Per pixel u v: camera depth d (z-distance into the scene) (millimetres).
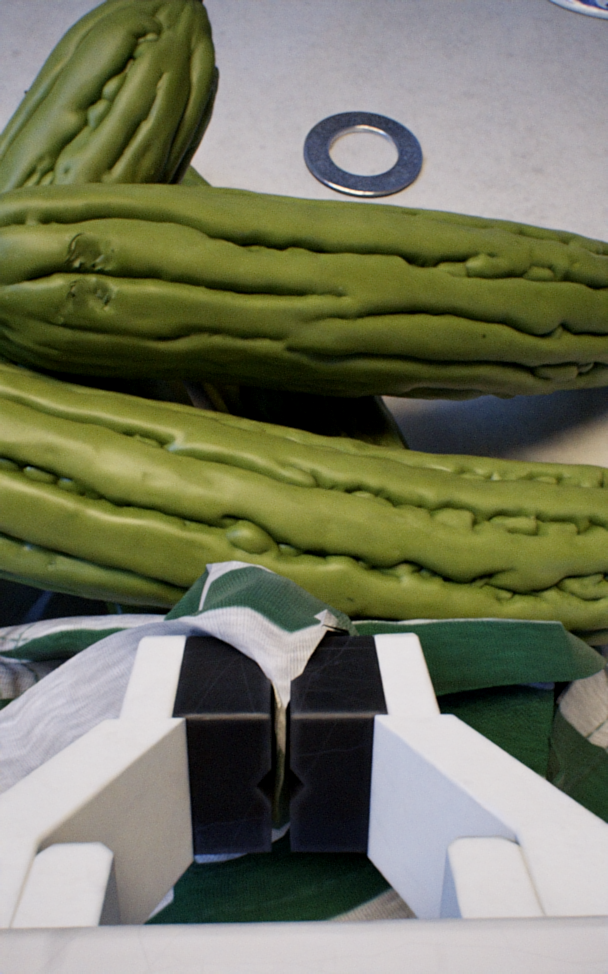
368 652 93
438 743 78
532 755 134
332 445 144
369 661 91
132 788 76
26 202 126
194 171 221
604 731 171
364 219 149
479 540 134
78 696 108
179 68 156
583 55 297
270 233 140
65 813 68
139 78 152
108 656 104
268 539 129
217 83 165
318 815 88
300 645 91
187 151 168
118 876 77
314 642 92
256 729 83
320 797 87
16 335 131
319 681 88
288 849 111
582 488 145
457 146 271
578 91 288
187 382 223
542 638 128
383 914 107
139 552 127
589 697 167
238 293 137
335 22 297
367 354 153
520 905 60
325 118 270
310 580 131
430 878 80
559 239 179
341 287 143
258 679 88
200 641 94
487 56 293
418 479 137
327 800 87
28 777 73
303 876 110
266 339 141
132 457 126
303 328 142
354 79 283
